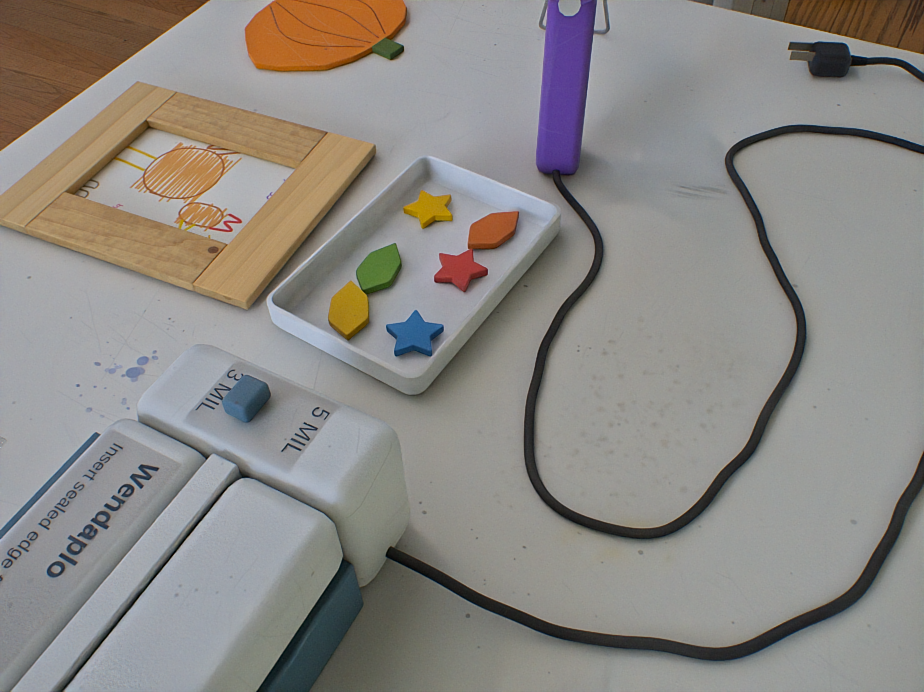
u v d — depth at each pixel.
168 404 0.340
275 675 0.308
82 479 0.318
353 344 0.455
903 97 0.590
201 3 2.486
